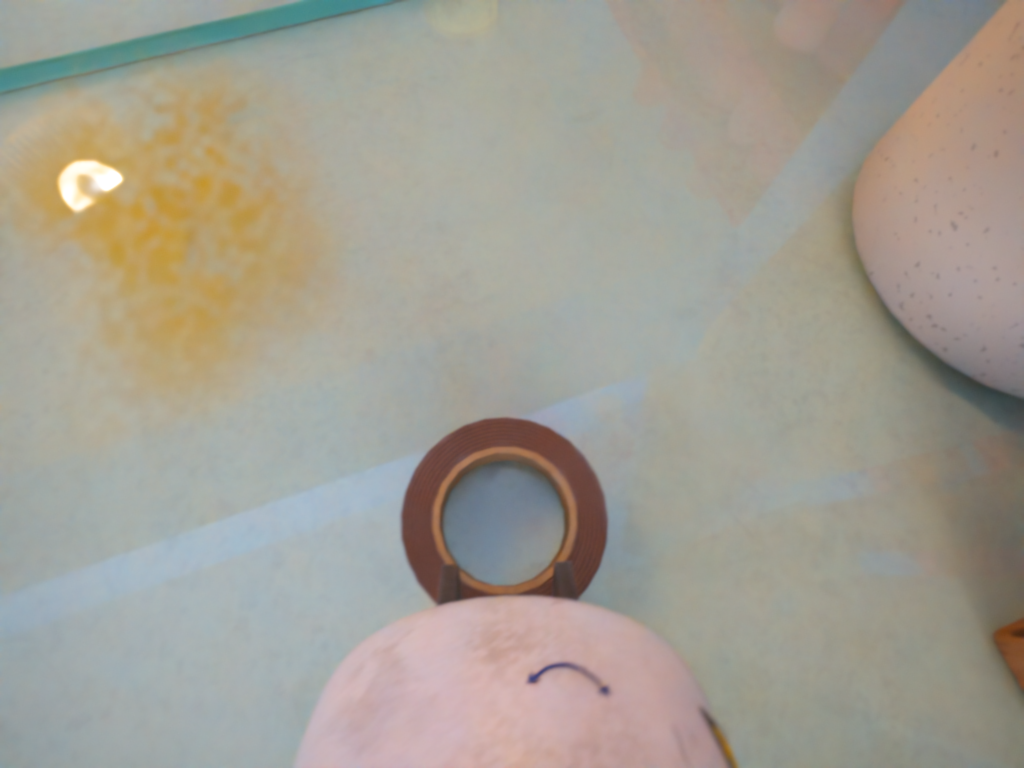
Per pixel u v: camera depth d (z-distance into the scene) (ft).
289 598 0.549
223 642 0.535
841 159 0.740
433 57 0.776
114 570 0.553
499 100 0.755
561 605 0.325
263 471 0.588
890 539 0.584
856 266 0.688
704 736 0.272
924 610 0.563
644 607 0.556
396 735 0.251
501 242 0.685
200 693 0.521
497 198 0.705
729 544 0.578
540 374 0.631
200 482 0.582
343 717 0.277
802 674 0.541
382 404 0.615
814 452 0.612
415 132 0.734
